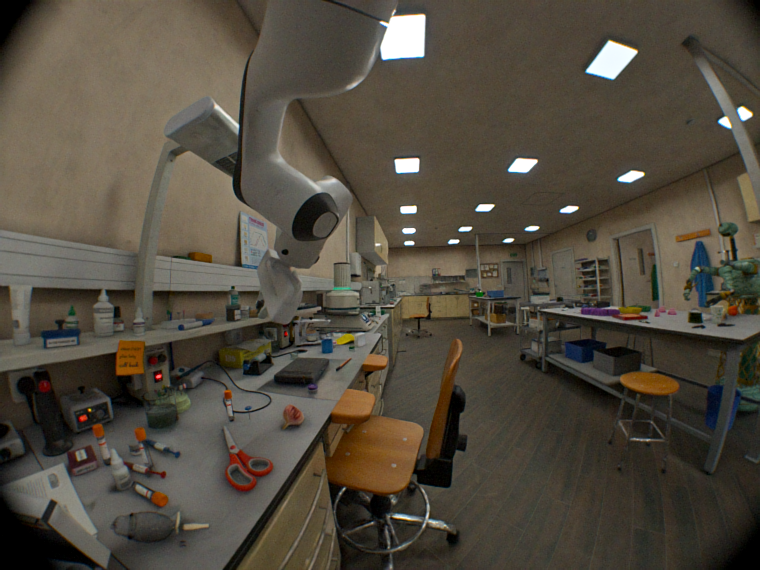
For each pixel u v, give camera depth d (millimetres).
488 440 1255
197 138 360
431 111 1661
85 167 291
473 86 1361
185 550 107
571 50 906
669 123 1182
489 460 1063
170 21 384
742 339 392
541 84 1240
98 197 339
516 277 7655
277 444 344
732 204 1257
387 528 558
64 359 176
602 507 542
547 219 4601
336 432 551
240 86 835
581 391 1638
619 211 3376
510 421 1433
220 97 728
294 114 1417
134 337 337
